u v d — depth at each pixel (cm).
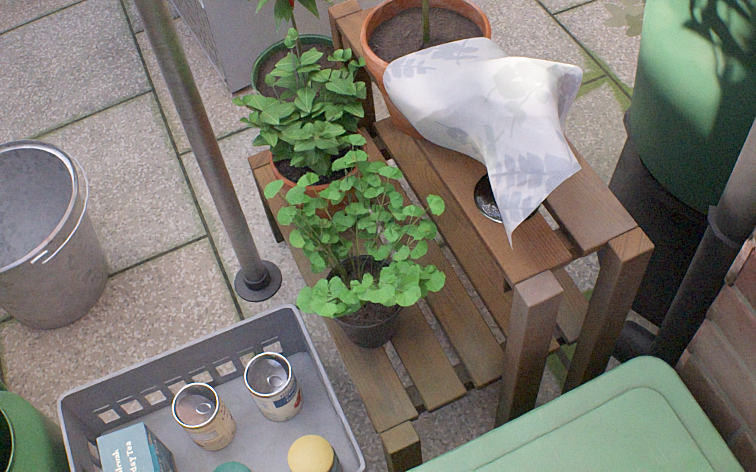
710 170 95.1
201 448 120.7
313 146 95.4
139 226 148.4
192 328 134.2
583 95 159.3
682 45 86.6
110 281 141.3
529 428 78.3
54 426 114.6
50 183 136.5
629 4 175.4
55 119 168.3
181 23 184.0
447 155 92.6
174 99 98.3
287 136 96.6
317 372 127.0
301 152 101.6
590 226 85.0
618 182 125.3
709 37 82.2
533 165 71.8
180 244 145.2
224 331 115.2
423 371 102.5
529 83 72.4
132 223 149.0
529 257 83.4
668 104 94.6
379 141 128.8
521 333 85.7
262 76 146.7
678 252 113.8
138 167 157.5
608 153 149.8
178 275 140.9
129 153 160.0
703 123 90.3
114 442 107.5
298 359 128.8
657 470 73.8
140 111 167.1
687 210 105.1
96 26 186.8
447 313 107.3
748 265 67.7
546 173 71.3
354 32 107.0
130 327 135.2
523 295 80.7
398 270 92.2
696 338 81.4
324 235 94.1
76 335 135.0
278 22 124.3
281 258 141.4
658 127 99.6
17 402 109.0
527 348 88.7
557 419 78.6
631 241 83.5
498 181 74.5
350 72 103.6
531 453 76.1
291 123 102.8
